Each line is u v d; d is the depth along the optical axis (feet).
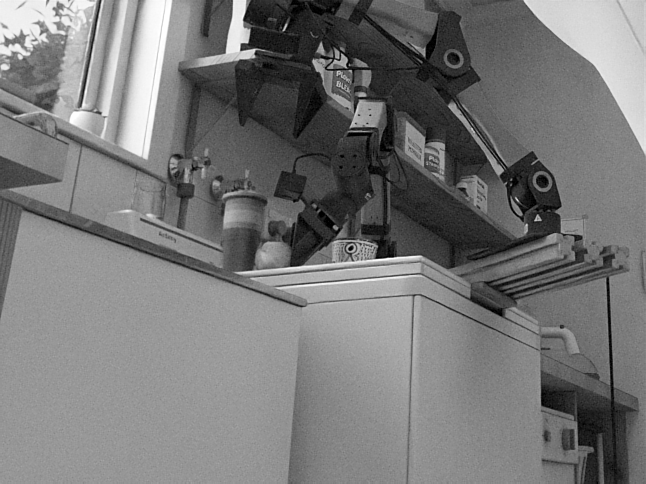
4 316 3.129
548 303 10.983
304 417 4.732
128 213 5.520
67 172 5.716
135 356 3.677
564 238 5.093
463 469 5.012
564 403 8.472
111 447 3.499
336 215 5.674
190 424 3.927
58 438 3.274
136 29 6.813
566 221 11.274
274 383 4.532
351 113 7.690
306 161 8.397
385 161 6.784
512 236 11.117
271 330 4.564
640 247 10.897
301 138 8.025
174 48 6.773
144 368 3.715
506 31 12.487
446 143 11.178
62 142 3.059
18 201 3.218
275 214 7.631
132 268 3.723
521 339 6.164
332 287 4.947
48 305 3.307
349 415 4.665
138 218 5.555
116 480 3.502
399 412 4.595
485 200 11.302
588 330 10.730
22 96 5.515
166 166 6.528
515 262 5.249
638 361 10.440
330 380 4.762
